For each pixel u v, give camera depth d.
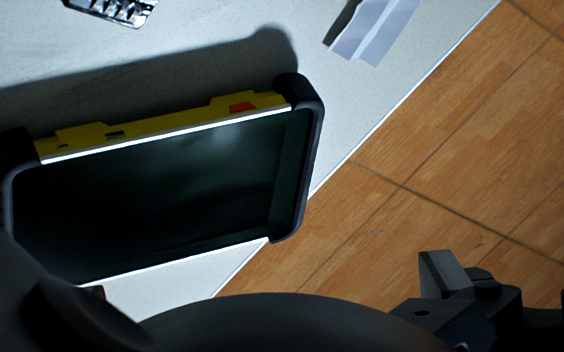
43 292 0.090
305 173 0.893
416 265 2.657
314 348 0.131
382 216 2.481
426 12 0.890
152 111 0.840
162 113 0.846
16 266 0.096
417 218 2.538
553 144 2.566
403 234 2.556
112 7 0.743
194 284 0.992
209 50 0.824
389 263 2.607
